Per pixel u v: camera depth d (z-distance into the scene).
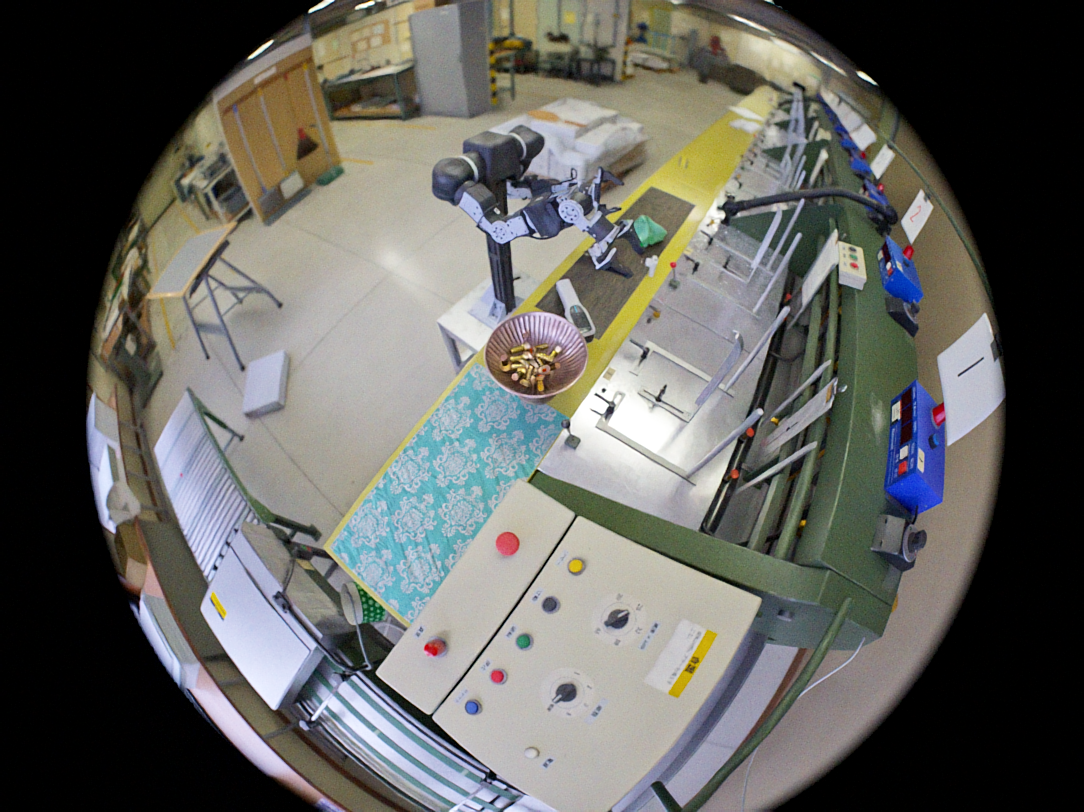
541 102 3.926
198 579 1.274
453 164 0.813
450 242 2.439
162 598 0.737
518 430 0.964
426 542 0.832
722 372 0.727
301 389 1.908
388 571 0.795
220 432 1.769
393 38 3.005
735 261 1.201
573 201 0.718
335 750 0.995
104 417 0.932
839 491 0.448
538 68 4.638
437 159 3.086
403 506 0.869
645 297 1.177
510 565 0.588
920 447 0.380
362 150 3.394
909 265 0.605
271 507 1.588
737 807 0.584
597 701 0.416
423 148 3.248
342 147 3.542
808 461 0.558
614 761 0.341
